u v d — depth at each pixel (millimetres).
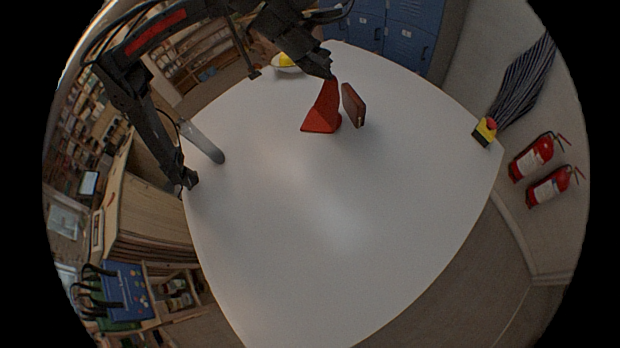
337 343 219
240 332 246
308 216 344
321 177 377
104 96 430
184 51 1765
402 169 352
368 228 314
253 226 353
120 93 105
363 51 615
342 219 330
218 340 746
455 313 607
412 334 632
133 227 446
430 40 432
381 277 268
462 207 286
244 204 379
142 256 514
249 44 2442
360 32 712
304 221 341
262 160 424
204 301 828
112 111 555
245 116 519
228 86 2131
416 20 403
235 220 365
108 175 565
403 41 552
